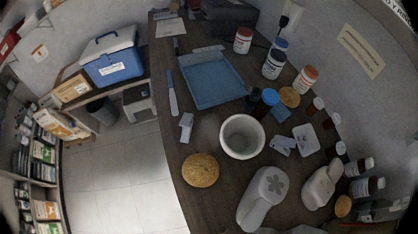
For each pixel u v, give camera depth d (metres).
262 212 0.186
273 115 0.348
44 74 0.629
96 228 0.698
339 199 0.200
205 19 0.492
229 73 0.402
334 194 0.223
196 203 0.239
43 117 0.644
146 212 0.878
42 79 0.643
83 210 0.761
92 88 0.717
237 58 0.461
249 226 0.174
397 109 0.091
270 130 0.326
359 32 0.157
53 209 0.521
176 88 0.381
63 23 0.463
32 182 0.430
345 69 0.253
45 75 0.643
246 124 0.291
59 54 0.616
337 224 0.170
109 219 0.783
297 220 0.206
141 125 1.280
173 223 0.852
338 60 0.269
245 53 0.473
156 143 1.198
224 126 0.263
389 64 0.095
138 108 1.108
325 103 0.367
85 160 1.034
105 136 1.192
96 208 0.810
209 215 0.226
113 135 1.205
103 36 0.559
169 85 0.378
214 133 0.318
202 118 0.337
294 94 0.345
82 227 0.654
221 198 0.245
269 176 0.224
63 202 0.717
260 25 0.570
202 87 0.370
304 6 0.299
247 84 0.399
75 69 0.603
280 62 0.351
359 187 0.171
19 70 0.380
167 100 0.360
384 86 0.129
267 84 0.405
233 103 0.362
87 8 0.498
